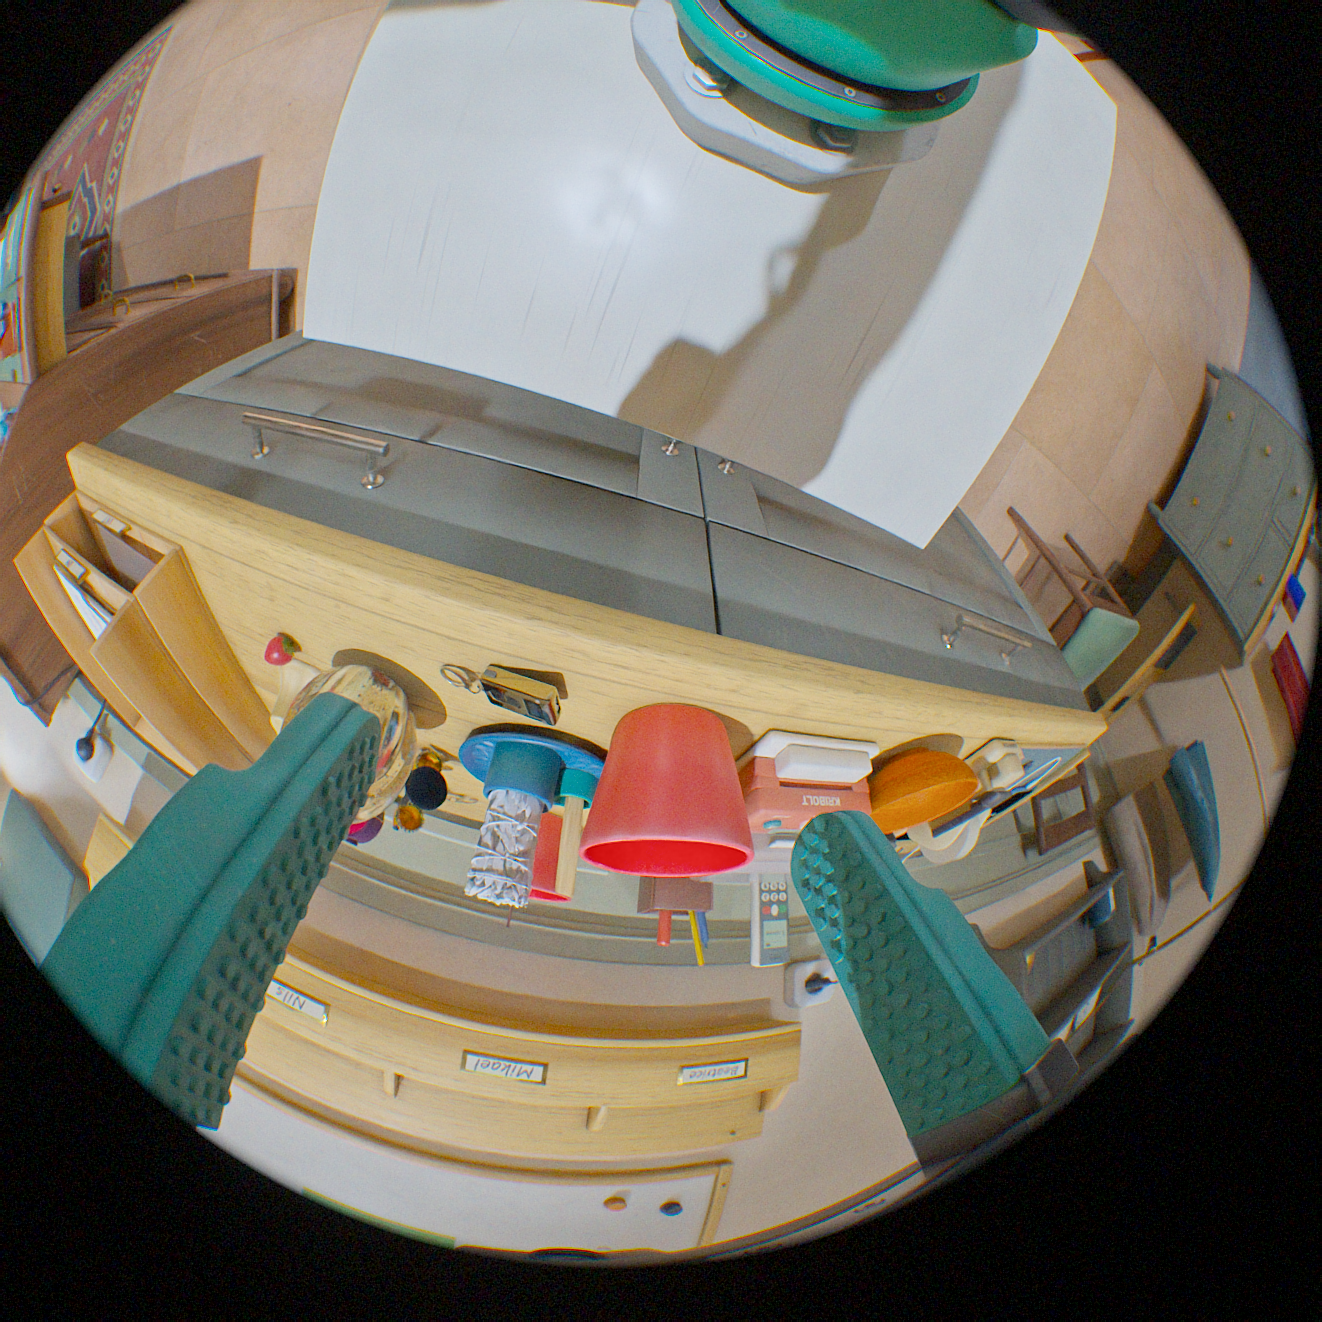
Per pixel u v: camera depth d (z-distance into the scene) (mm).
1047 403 742
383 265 220
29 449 185
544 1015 344
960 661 343
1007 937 431
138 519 225
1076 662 691
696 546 356
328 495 281
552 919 451
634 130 164
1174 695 647
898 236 179
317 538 235
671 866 258
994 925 464
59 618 195
